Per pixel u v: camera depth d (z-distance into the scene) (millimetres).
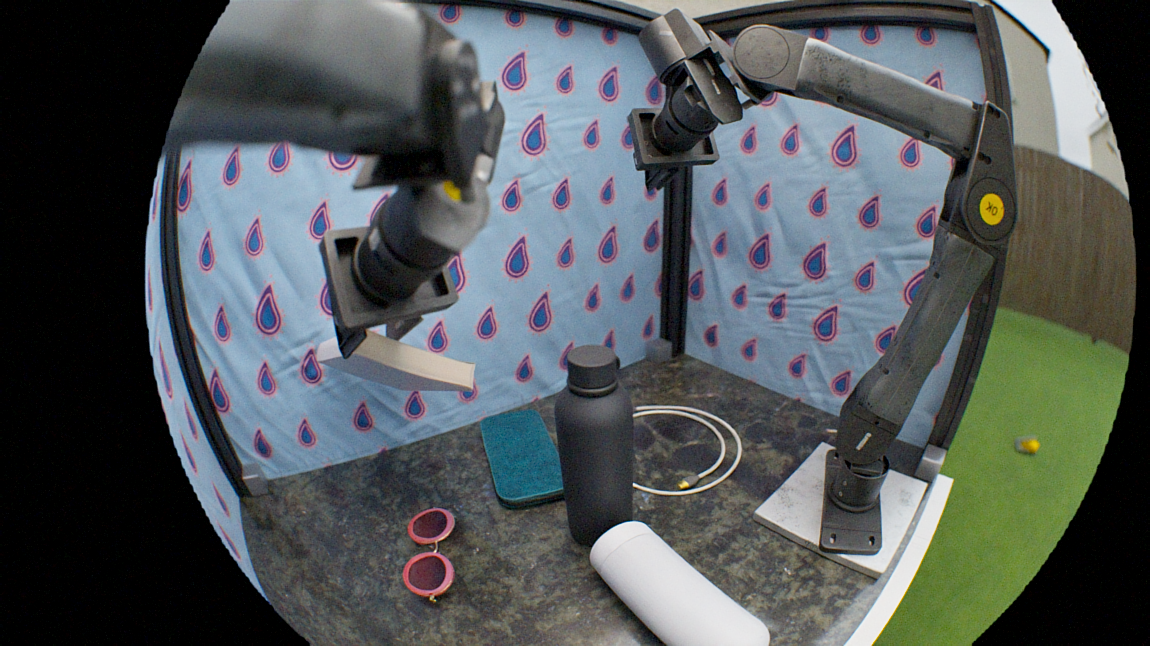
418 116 138
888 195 506
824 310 616
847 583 303
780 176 633
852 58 296
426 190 194
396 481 440
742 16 574
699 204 769
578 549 380
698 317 822
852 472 382
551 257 642
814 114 564
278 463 364
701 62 372
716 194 735
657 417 640
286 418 380
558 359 693
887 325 538
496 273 582
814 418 620
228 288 303
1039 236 2636
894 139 480
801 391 669
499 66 507
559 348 690
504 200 566
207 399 256
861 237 550
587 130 633
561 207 634
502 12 482
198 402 237
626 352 803
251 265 328
